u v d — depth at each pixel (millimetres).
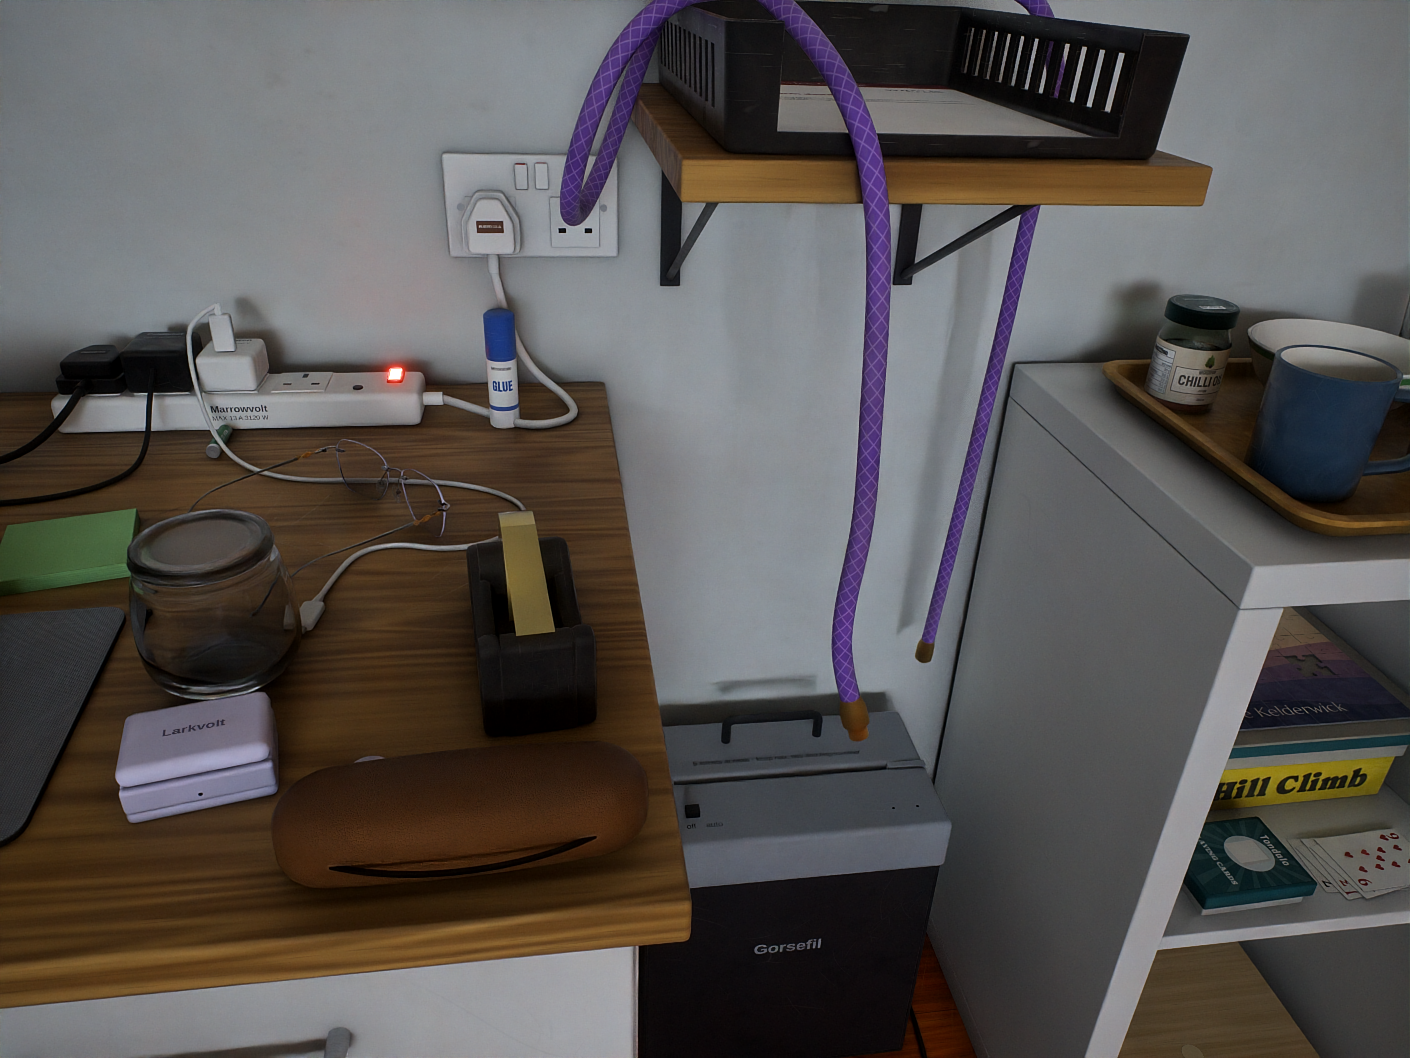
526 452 820
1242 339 1049
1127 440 852
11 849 446
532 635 506
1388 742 977
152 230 848
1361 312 1055
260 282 880
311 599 625
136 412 815
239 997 438
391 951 421
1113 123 620
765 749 1087
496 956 432
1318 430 724
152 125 811
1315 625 1093
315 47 801
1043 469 960
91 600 615
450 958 428
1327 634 1079
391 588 639
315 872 412
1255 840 927
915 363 1008
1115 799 857
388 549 680
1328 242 1011
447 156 845
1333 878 924
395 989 450
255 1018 446
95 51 781
